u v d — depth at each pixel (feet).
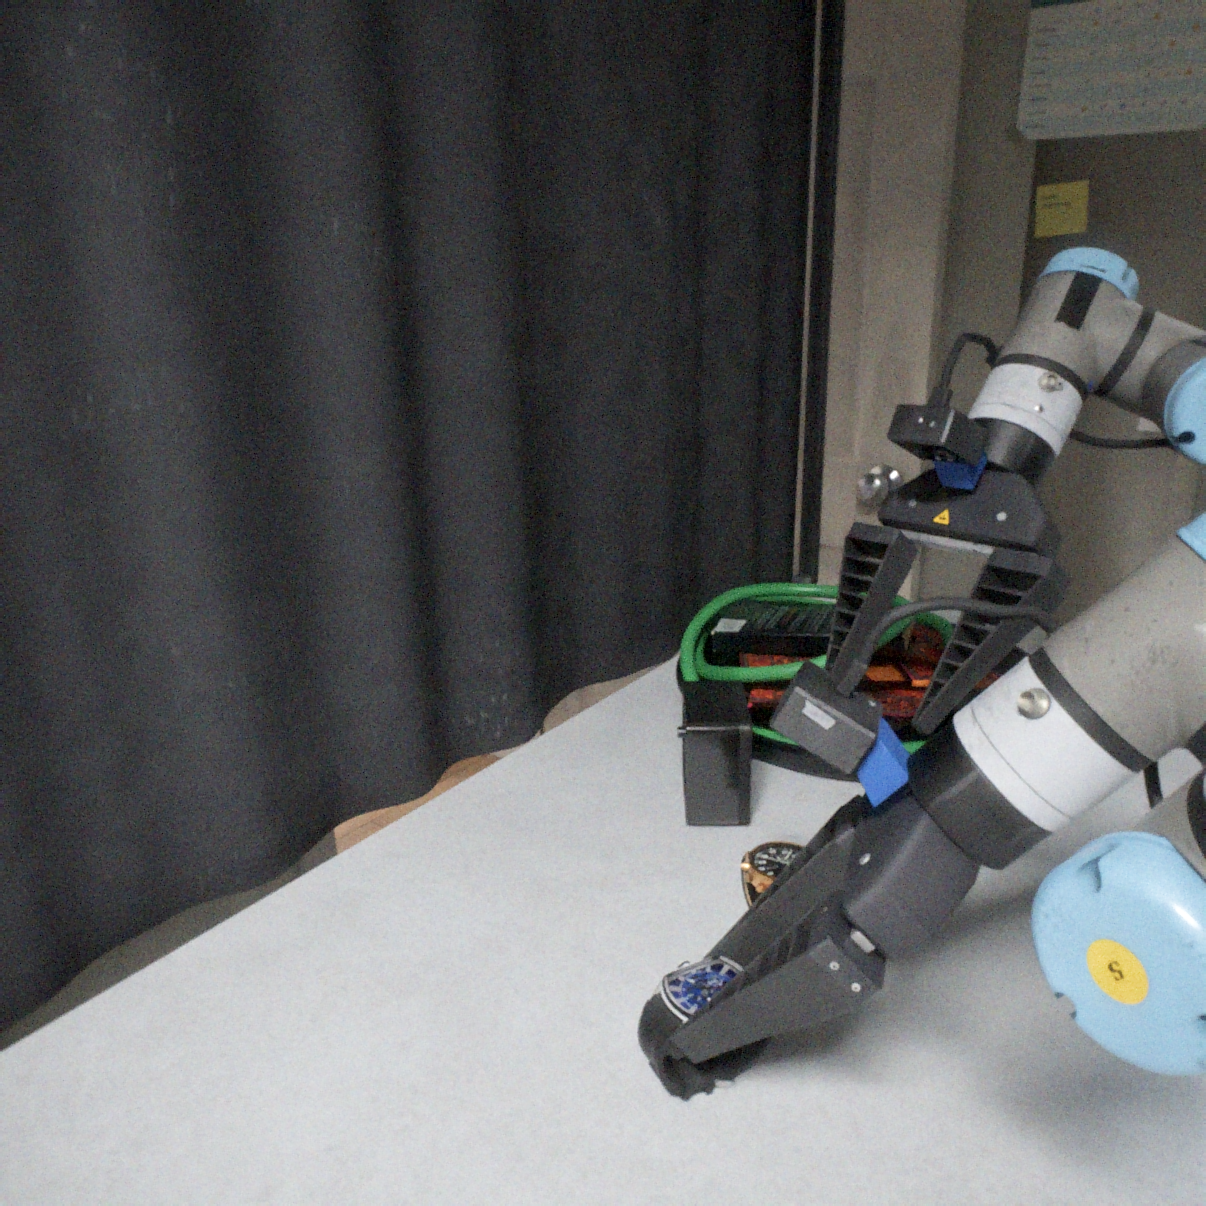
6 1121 1.639
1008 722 1.306
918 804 1.390
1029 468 2.029
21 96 1.629
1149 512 5.208
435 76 2.266
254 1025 1.833
